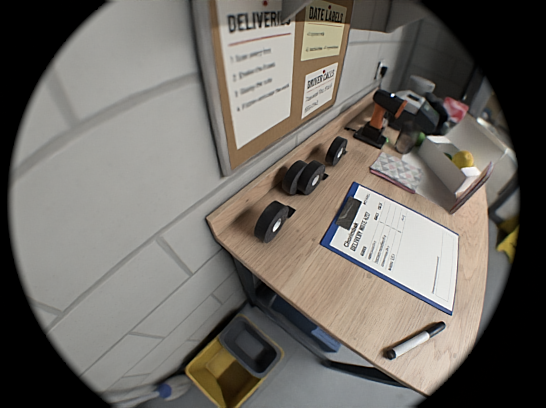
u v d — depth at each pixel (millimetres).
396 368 245
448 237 395
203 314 661
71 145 147
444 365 229
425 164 578
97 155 173
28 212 132
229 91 242
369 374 441
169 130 228
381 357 260
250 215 450
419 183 519
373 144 623
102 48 123
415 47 1211
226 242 406
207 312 682
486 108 3166
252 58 237
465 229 412
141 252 291
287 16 220
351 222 426
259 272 365
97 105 149
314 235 416
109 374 366
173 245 347
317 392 807
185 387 756
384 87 1038
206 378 766
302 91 372
